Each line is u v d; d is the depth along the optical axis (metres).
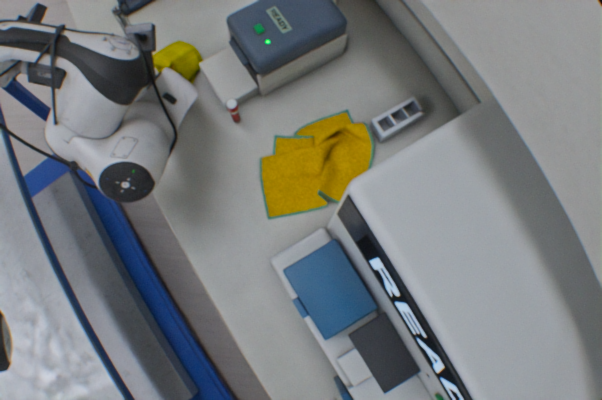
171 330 1.521
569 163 0.198
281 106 0.873
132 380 1.390
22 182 0.896
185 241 0.826
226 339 1.660
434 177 0.415
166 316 1.530
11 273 0.827
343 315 0.606
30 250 0.836
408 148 0.425
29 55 0.443
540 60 0.180
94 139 0.533
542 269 0.398
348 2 0.918
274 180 0.841
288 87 0.880
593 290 0.393
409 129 0.864
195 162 0.853
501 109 0.428
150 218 1.744
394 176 0.415
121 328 1.423
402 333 0.566
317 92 0.878
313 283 0.615
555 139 0.200
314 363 0.785
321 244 0.684
